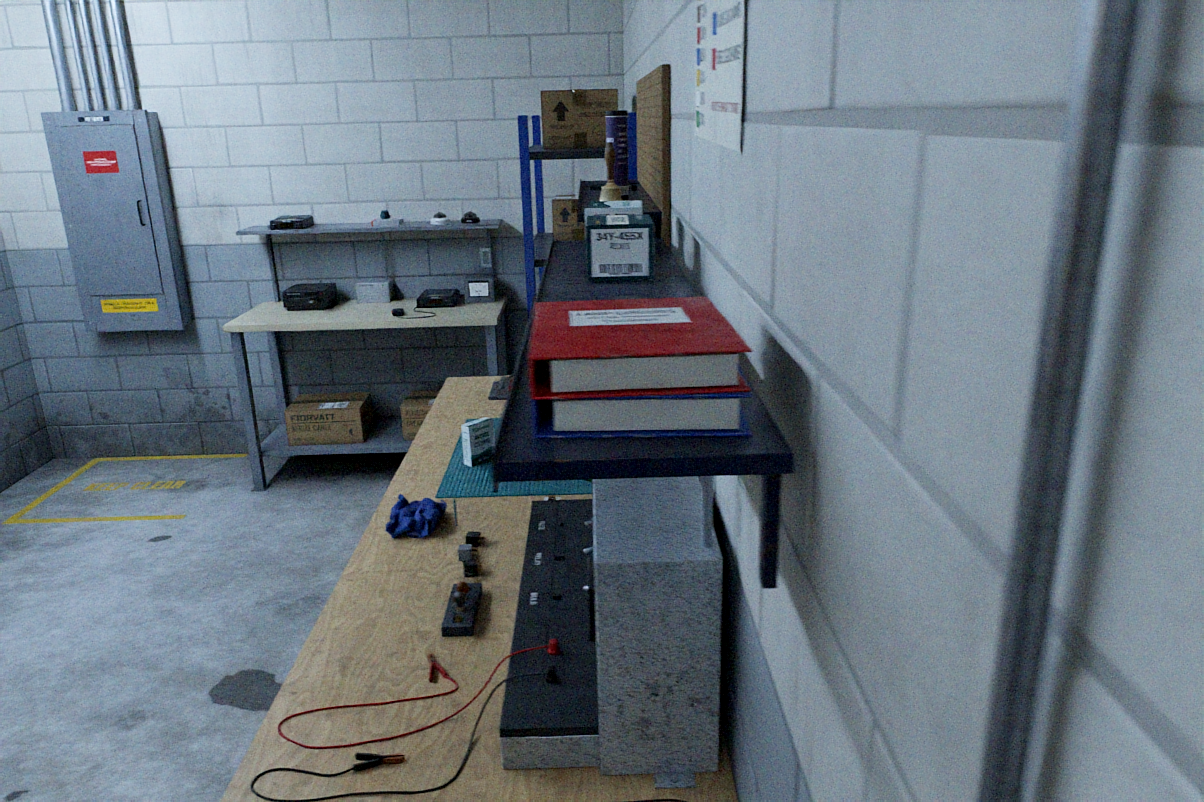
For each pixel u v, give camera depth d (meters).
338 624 1.774
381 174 4.808
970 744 0.472
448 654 1.665
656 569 1.239
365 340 5.094
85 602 3.677
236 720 2.924
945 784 0.508
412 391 5.030
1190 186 0.289
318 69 4.638
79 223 4.702
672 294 1.476
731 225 1.227
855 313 0.661
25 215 4.853
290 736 1.454
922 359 0.529
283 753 1.415
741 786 1.274
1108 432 0.339
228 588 3.759
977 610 0.459
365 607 1.834
